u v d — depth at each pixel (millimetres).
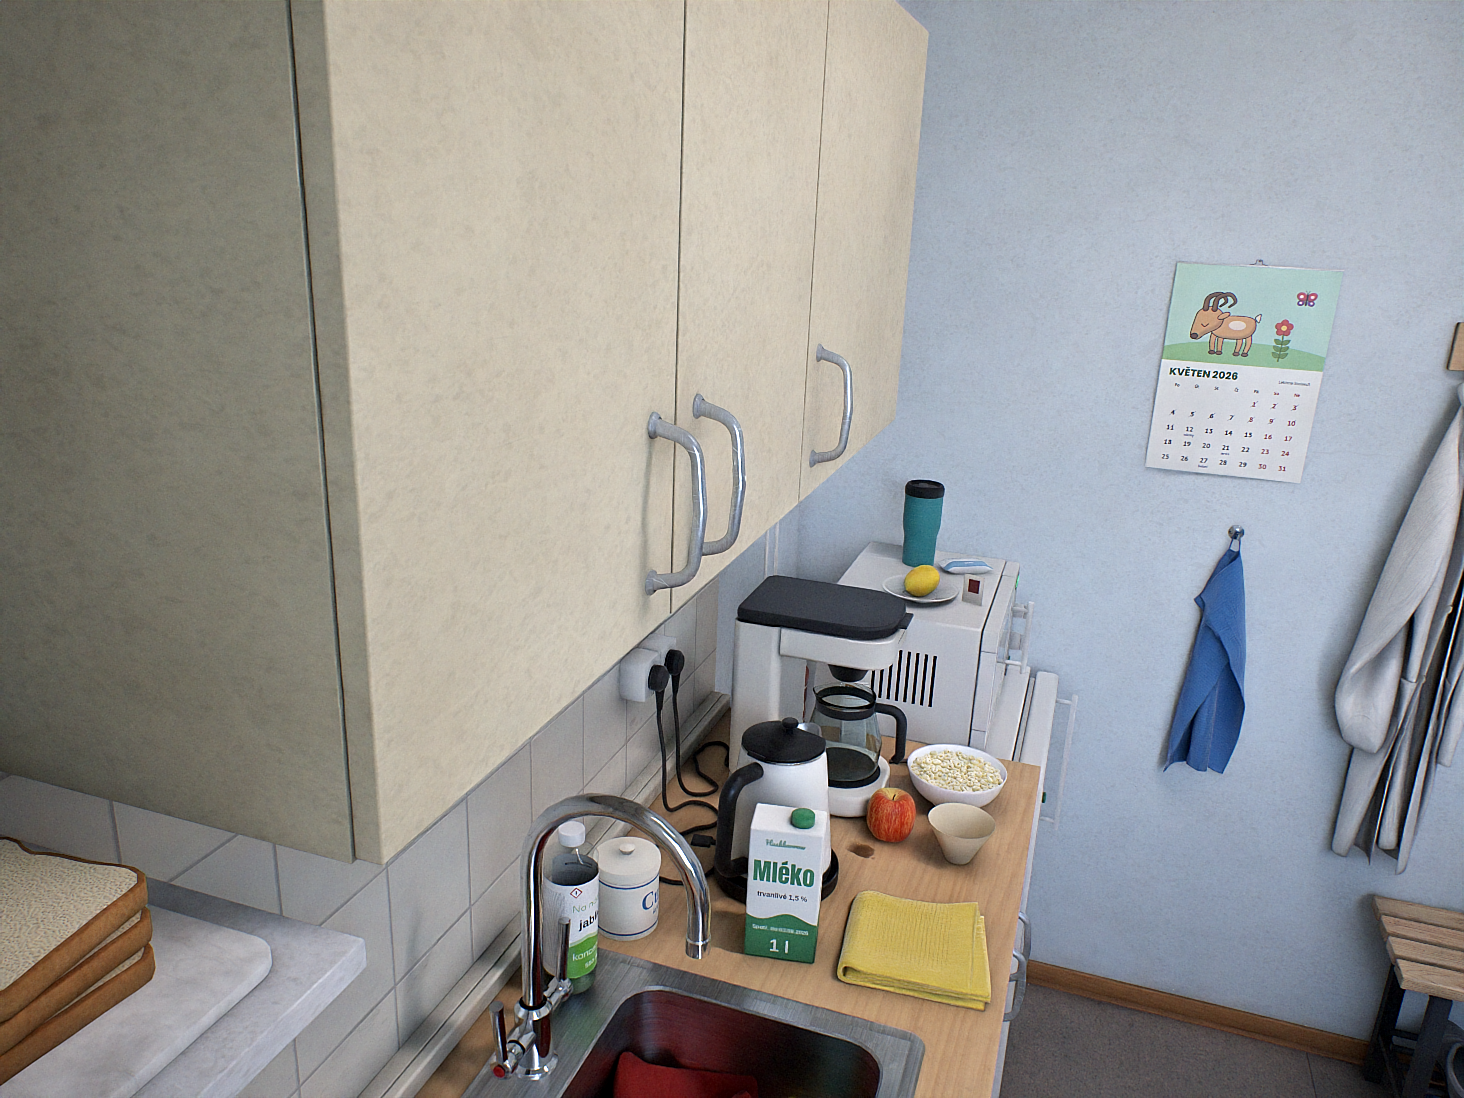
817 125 1147
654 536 867
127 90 483
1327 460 2195
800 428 1250
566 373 687
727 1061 1334
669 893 1528
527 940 1157
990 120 2224
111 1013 492
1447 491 2017
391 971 1160
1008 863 1633
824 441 1370
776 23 977
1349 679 2208
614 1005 1309
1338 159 2047
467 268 566
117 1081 456
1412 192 2024
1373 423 2150
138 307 515
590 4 651
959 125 2246
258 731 567
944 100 2242
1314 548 2249
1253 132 2080
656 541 872
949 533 2492
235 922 570
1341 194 2061
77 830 756
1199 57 2075
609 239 718
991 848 1669
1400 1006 2379
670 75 775
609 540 785
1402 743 2204
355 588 522
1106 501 2359
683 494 916
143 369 525
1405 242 2049
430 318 541
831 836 1683
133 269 510
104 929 499
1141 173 2162
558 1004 1230
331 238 473
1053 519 2407
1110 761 2518
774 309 1091
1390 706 2180
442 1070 1204
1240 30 2042
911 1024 1302
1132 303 2233
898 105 1515
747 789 1495
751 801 1491
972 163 2258
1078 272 2250
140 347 522
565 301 672
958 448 2432
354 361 491
